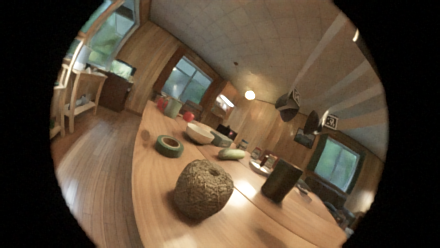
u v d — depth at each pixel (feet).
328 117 0.190
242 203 0.415
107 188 0.846
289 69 3.749
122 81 3.385
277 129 8.174
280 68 4.164
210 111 10.171
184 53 6.020
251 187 0.644
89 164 0.730
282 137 7.633
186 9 2.139
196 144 1.018
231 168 0.862
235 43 4.126
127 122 3.998
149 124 0.757
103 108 2.862
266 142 8.571
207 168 0.291
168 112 1.433
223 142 1.437
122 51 2.819
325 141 4.502
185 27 3.697
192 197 0.201
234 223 0.259
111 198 0.757
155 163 0.389
